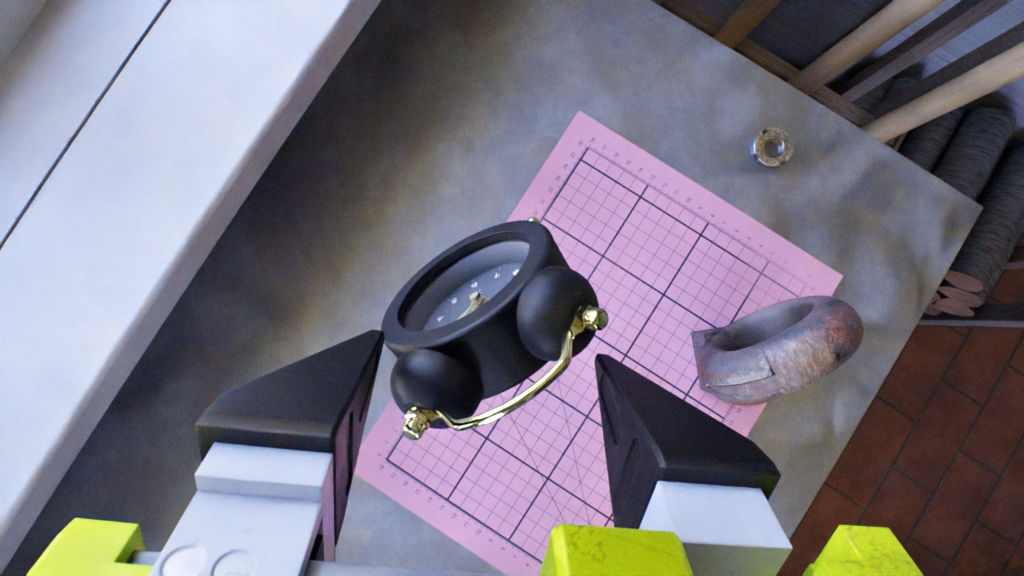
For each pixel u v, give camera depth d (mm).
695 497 106
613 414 144
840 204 376
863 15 953
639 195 376
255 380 117
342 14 285
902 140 947
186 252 280
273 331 376
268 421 102
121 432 373
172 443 372
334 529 114
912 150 952
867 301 371
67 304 276
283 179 384
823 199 377
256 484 95
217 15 285
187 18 285
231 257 381
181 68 284
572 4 389
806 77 571
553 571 85
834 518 1180
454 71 387
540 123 384
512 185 381
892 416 1193
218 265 380
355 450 129
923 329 1205
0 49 280
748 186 378
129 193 279
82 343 274
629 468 127
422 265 378
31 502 278
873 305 371
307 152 385
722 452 114
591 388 368
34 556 368
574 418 366
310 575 89
